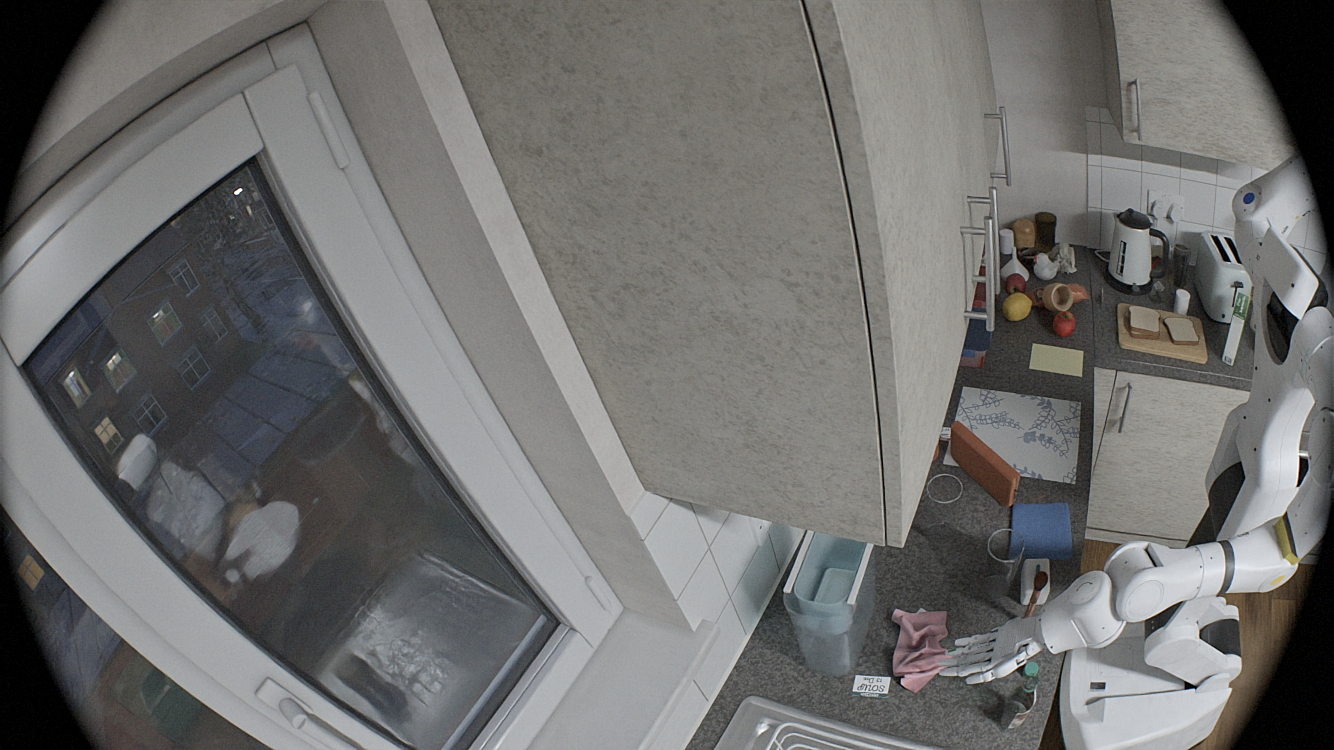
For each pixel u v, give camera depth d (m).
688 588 0.883
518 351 0.620
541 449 0.742
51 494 0.276
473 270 0.567
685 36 0.351
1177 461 1.343
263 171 0.451
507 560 0.778
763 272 0.454
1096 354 1.320
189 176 0.364
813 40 0.319
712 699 1.007
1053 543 0.991
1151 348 1.237
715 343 0.531
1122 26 0.935
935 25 0.561
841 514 0.601
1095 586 0.629
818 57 0.326
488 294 0.580
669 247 0.484
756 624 1.109
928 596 1.031
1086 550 1.782
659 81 0.385
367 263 0.532
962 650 0.809
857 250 0.406
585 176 0.476
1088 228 1.624
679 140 0.411
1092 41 1.224
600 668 0.908
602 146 0.447
